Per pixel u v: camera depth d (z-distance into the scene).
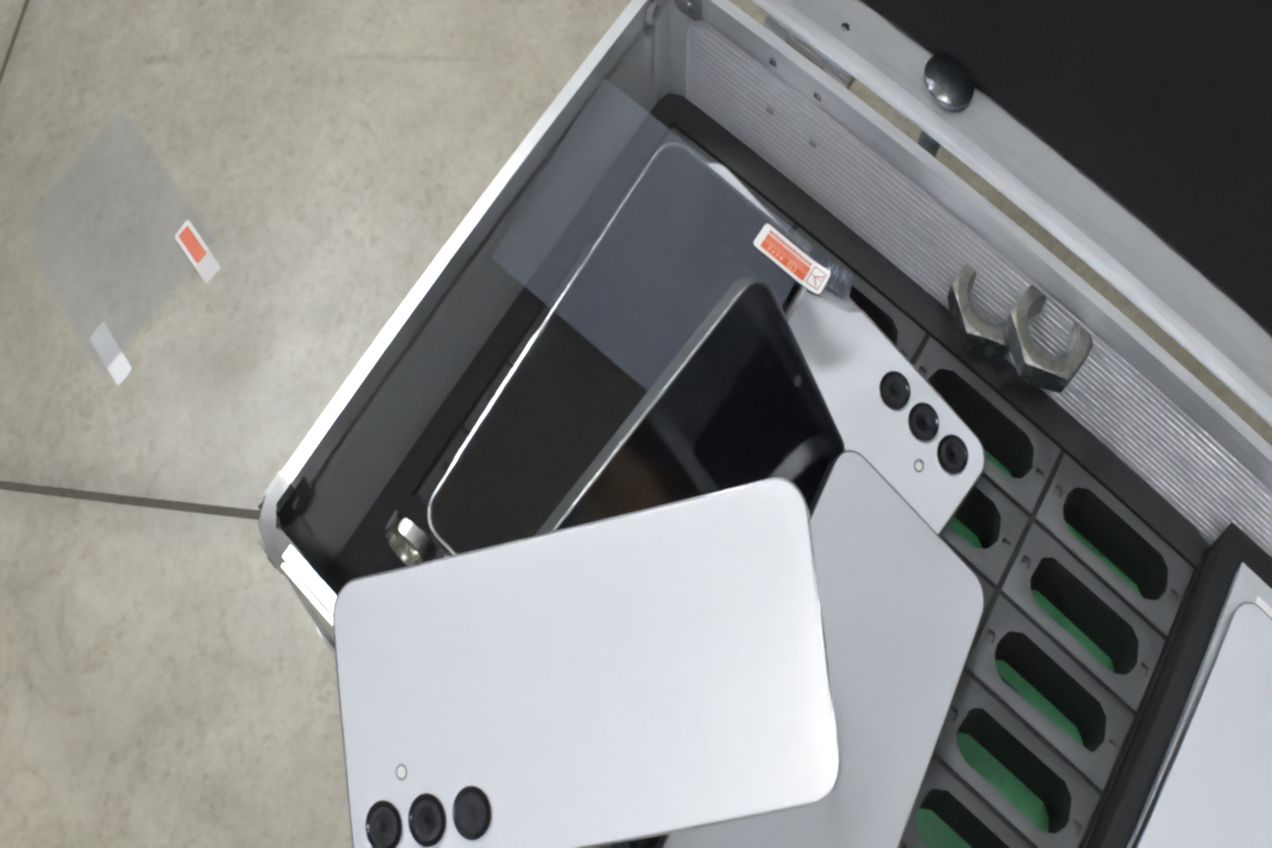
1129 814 0.393
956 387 0.484
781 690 0.341
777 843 0.380
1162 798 0.385
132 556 0.501
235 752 0.470
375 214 0.560
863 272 0.496
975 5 0.420
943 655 0.423
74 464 0.517
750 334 0.415
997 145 0.434
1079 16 0.390
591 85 0.467
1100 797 0.418
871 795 0.397
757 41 0.468
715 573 0.351
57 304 0.548
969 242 0.455
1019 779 0.447
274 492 0.401
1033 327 0.458
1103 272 0.419
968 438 0.459
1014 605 0.445
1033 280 0.441
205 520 0.506
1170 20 0.363
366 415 0.432
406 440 0.470
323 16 0.606
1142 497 0.457
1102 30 0.386
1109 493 0.458
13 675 0.481
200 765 0.468
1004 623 0.440
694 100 0.530
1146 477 0.462
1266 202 0.374
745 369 0.416
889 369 0.470
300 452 0.406
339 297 0.544
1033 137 0.439
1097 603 0.446
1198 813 0.382
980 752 0.452
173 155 0.577
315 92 0.588
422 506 0.463
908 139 0.447
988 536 0.473
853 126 0.460
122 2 0.618
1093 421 0.466
